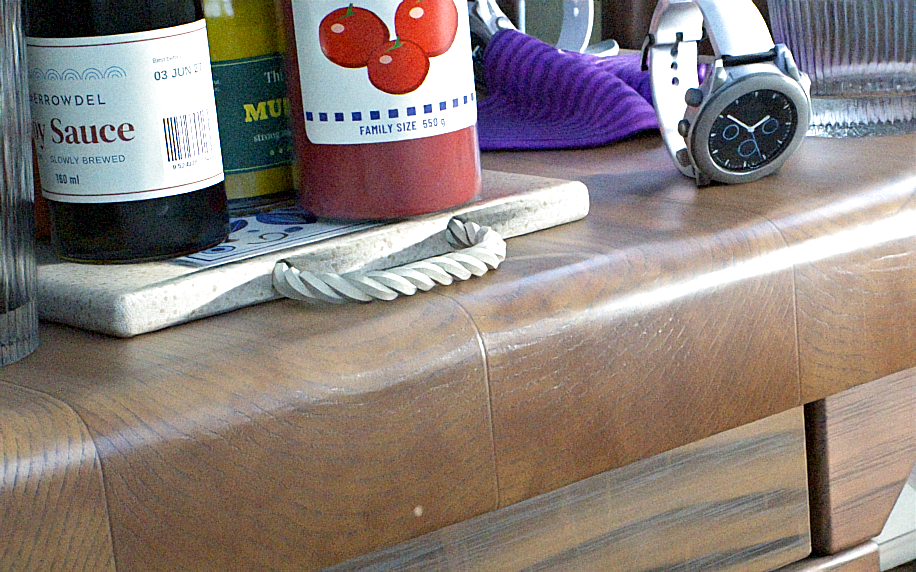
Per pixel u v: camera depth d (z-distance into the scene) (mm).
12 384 694
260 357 712
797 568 930
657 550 873
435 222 804
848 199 863
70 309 745
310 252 773
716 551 893
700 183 886
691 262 810
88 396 680
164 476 684
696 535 885
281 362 713
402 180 791
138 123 750
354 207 793
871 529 949
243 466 701
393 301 756
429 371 740
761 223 837
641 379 798
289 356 716
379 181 790
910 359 884
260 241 785
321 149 792
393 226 796
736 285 820
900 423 950
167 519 687
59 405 674
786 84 868
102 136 749
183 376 697
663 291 800
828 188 872
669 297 801
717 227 829
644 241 813
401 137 787
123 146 751
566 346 775
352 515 730
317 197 799
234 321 746
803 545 924
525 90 1001
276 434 707
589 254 800
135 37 743
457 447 752
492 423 760
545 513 835
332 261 777
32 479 658
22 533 658
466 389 751
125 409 680
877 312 868
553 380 773
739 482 895
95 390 684
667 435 810
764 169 888
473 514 762
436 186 796
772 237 834
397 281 754
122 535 678
